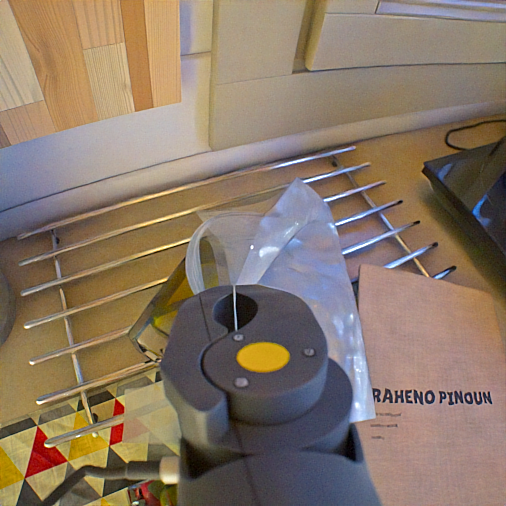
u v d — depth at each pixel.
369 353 0.339
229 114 0.384
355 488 0.077
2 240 0.382
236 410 0.101
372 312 0.355
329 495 0.071
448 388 0.330
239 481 0.077
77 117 0.288
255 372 0.108
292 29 0.326
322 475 0.077
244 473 0.079
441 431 0.302
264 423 0.100
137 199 0.413
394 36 0.366
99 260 0.380
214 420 0.092
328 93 0.426
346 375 0.124
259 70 0.353
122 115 0.340
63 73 0.250
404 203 0.492
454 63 0.488
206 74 0.348
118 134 0.357
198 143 0.423
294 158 0.490
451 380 0.335
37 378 0.294
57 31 0.222
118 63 0.268
